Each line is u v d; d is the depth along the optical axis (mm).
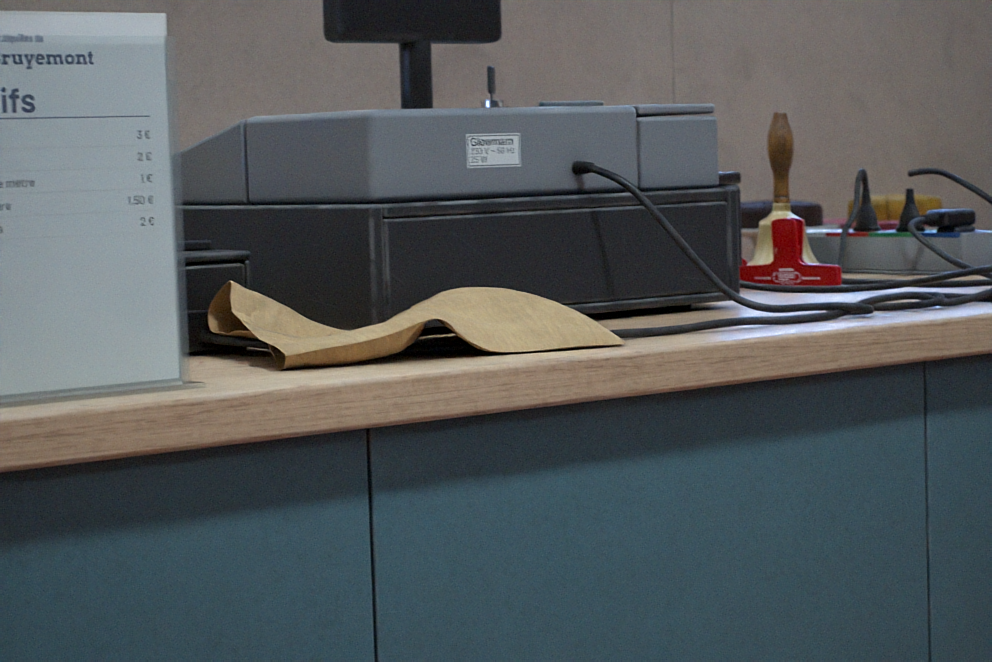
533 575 1497
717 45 4755
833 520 1670
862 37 5024
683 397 1574
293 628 1382
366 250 1654
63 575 1285
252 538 1362
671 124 1839
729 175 2148
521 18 4431
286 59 4103
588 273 1777
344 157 1683
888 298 1755
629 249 1802
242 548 1358
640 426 1550
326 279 1694
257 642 1367
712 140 1867
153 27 1349
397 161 1673
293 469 1378
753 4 4815
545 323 1549
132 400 1294
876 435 1695
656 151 1830
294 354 1438
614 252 1793
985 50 5279
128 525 1310
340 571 1402
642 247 1811
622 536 1544
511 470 1482
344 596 1404
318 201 1714
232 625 1355
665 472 1566
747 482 1615
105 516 1300
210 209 1805
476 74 4369
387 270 1659
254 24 4059
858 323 1678
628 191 1819
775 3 4855
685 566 1581
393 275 1662
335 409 1371
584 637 1526
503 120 1732
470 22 1756
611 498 1536
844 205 5008
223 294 1575
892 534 1710
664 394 1563
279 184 1749
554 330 1542
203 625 1343
